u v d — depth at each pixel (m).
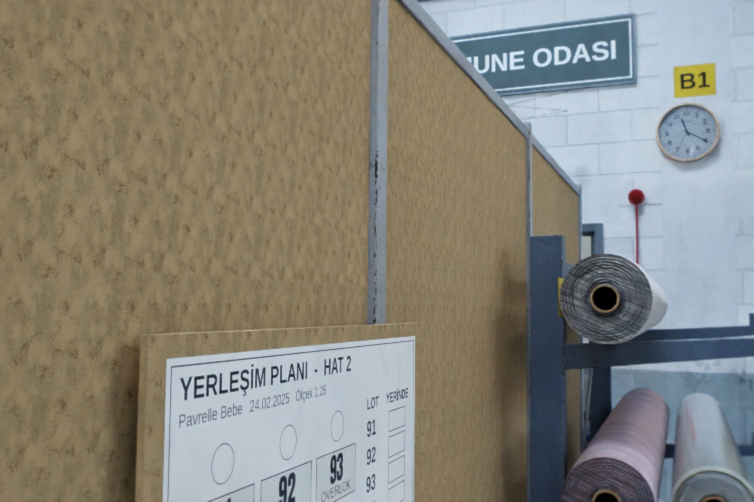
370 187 1.060
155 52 0.632
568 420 2.804
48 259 0.520
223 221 0.722
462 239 1.501
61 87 0.534
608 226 4.613
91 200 0.560
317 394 0.836
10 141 0.492
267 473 0.733
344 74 0.989
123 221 0.592
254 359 0.715
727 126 4.393
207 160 0.699
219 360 0.661
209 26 0.706
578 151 4.719
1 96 0.486
